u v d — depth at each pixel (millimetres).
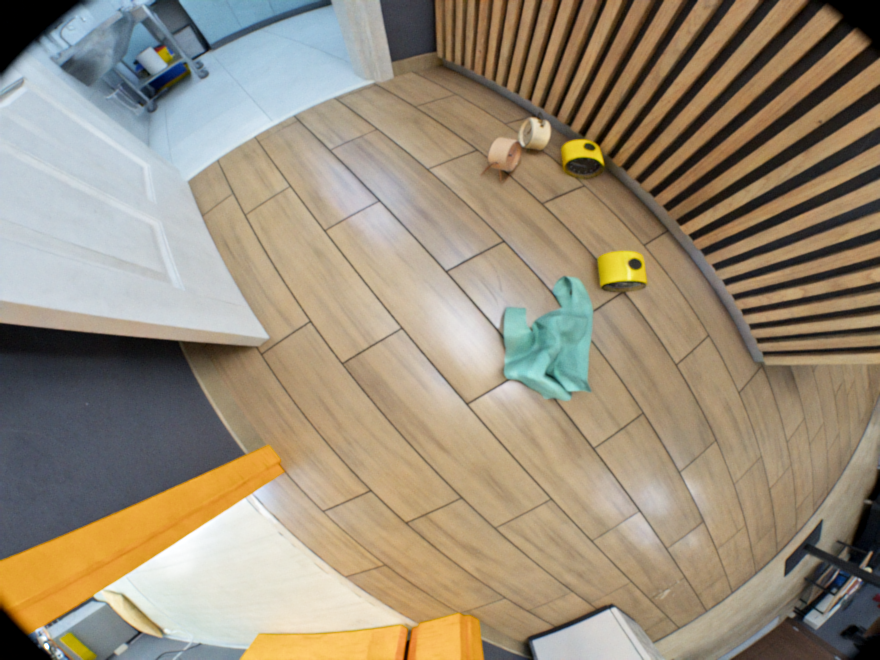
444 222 683
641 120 456
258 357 654
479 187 693
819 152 159
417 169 696
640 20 185
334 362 655
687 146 408
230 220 684
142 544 185
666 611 578
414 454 640
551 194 693
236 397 645
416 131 710
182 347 574
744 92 191
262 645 461
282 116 718
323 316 663
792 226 320
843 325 298
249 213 686
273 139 710
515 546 621
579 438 645
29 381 149
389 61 640
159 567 571
